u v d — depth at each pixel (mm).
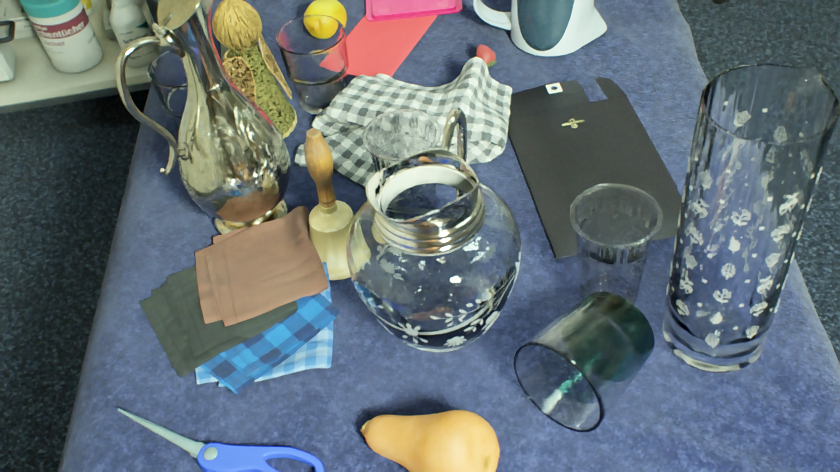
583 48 1147
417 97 1045
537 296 881
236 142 866
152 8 1940
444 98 1034
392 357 846
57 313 1789
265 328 870
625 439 768
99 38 2156
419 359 842
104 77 2048
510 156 1024
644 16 1182
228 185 881
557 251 913
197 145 867
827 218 1782
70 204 2002
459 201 694
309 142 832
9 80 2065
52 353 1722
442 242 720
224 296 895
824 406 772
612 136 1020
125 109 2221
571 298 876
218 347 861
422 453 716
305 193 1011
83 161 2099
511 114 1069
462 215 715
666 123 1033
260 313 875
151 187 1040
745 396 784
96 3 2261
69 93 2045
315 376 836
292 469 777
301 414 812
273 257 922
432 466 707
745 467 738
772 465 742
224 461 774
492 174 1006
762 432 764
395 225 720
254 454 777
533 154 1015
